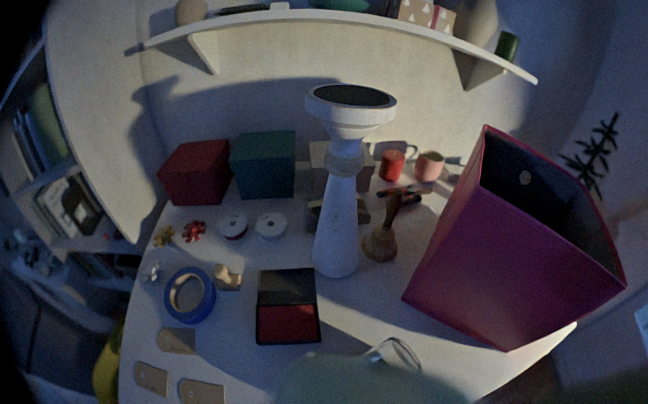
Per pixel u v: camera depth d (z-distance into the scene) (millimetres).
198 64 360
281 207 506
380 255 441
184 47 309
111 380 253
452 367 305
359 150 255
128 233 325
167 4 197
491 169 412
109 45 129
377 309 372
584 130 688
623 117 439
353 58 469
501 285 238
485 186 442
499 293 249
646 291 373
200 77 388
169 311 256
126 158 308
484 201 194
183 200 437
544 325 228
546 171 346
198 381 213
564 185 333
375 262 442
